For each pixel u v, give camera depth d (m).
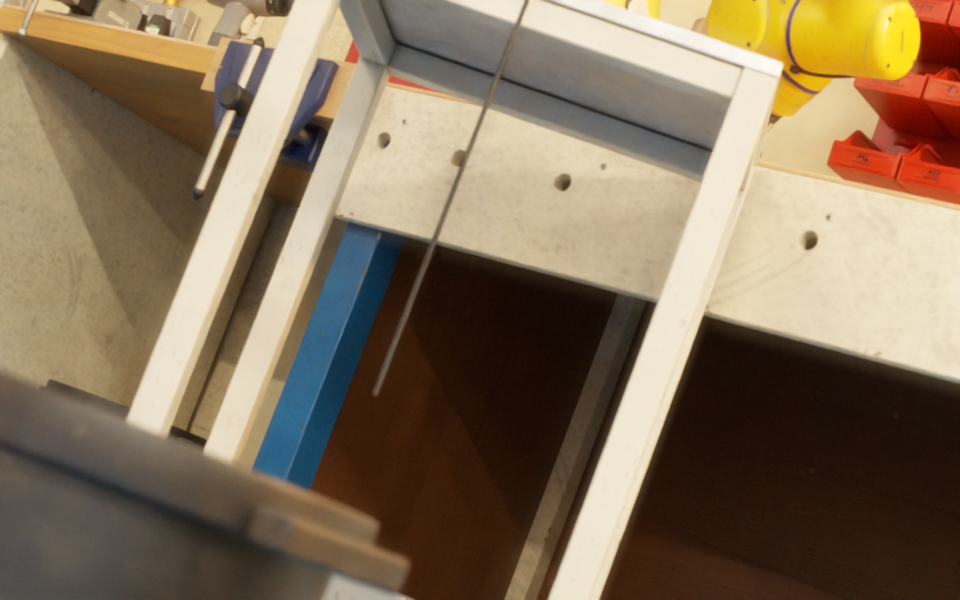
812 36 2.471
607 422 3.012
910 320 2.069
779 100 2.675
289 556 0.848
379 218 2.441
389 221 2.432
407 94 2.479
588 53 1.862
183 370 1.821
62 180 3.053
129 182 3.174
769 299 2.155
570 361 2.961
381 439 2.615
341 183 2.184
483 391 2.788
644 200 2.269
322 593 0.950
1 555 0.839
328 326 2.457
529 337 2.854
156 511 0.852
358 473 2.590
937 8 2.785
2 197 2.961
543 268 2.306
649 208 2.262
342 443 2.547
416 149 2.446
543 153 2.355
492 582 2.924
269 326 2.158
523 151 2.369
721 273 2.193
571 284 2.914
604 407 3.014
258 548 0.882
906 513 2.743
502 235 2.347
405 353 2.615
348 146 2.186
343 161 2.184
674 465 2.937
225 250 1.836
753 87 1.828
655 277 2.231
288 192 3.344
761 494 2.856
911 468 2.760
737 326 2.957
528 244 2.326
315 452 2.455
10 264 3.005
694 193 2.240
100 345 3.204
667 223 2.245
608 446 1.781
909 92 2.766
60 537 0.841
